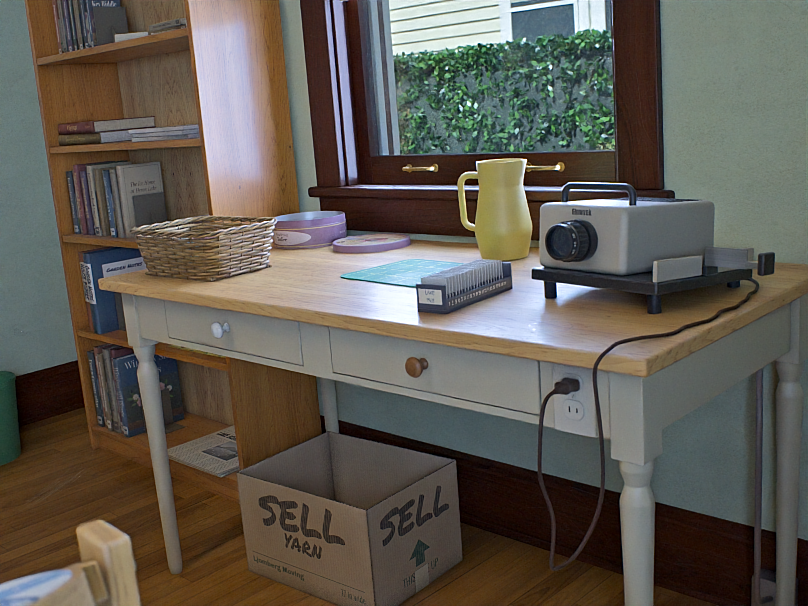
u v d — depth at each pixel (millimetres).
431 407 2483
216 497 2743
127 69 3108
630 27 1841
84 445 3275
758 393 1692
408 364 1503
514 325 1410
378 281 1827
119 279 2107
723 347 1451
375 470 2380
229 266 2005
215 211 2444
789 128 1689
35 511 2735
